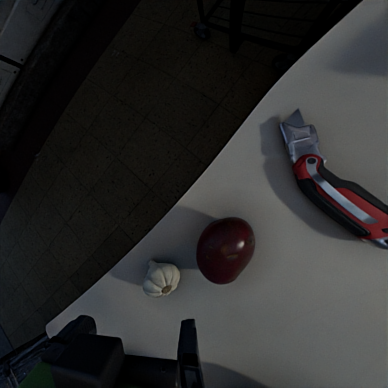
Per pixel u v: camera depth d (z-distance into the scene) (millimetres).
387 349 180
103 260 1388
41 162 1754
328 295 196
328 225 196
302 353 207
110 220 1366
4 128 1762
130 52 1293
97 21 1458
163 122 1174
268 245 229
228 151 263
